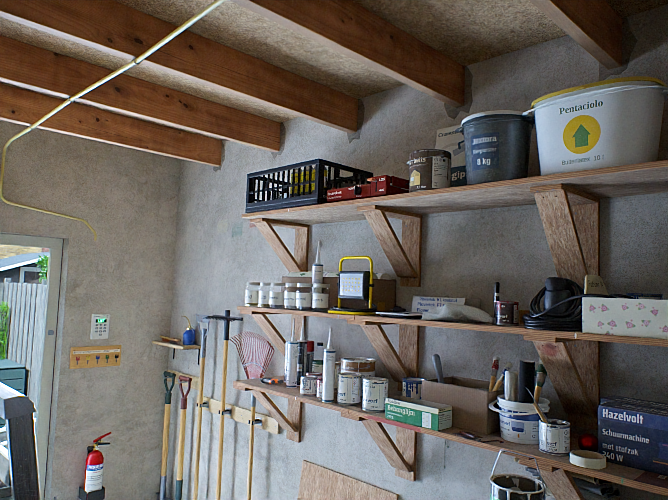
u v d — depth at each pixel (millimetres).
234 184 3464
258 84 2297
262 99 2311
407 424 1910
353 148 2734
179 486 3512
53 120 2874
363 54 1846
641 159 1500
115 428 3604
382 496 2413
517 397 1852
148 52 1846
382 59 1916
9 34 2161
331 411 2698
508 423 1732
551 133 1640
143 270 3771
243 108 2948
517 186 1718
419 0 1800
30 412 1190
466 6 1827
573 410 1820
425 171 1960
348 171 2503
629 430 1511
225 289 3443
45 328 3422
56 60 2312
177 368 3785
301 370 2590
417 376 2339
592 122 1548
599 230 1858
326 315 2241
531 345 2001
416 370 2336
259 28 2035
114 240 3634
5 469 4814
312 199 2372
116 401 3614
